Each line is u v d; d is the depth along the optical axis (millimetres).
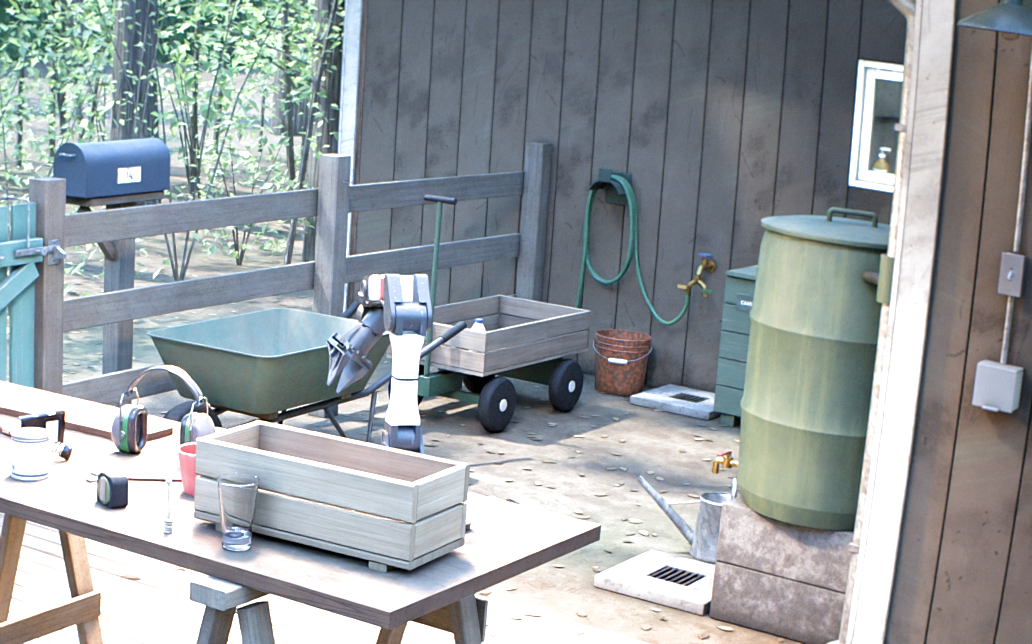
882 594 4778
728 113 8142
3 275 6129
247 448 3467
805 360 5047
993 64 4224
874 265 4906
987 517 4551
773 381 5146
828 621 5286
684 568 5878
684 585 5715
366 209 7829
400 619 3184
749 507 5371
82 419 4304
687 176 8360
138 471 3950
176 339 6454
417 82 9160
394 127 9319
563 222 8844
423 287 3733
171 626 5246
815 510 5165
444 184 8265
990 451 4502
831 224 5077
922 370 4569
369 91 9357
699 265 8443
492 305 8331
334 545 3404
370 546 3357
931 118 4353
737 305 7865
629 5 8304
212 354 6378
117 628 5211
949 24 4250
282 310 7143
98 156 6754
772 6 7855
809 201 8006
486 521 3708
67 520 3605
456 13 8908
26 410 4371
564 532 3661
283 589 3291
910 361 4566
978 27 4049
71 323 6550
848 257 4914
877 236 4935
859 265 4909
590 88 8556
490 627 5369
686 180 8369
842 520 5168
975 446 4526
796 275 5010
